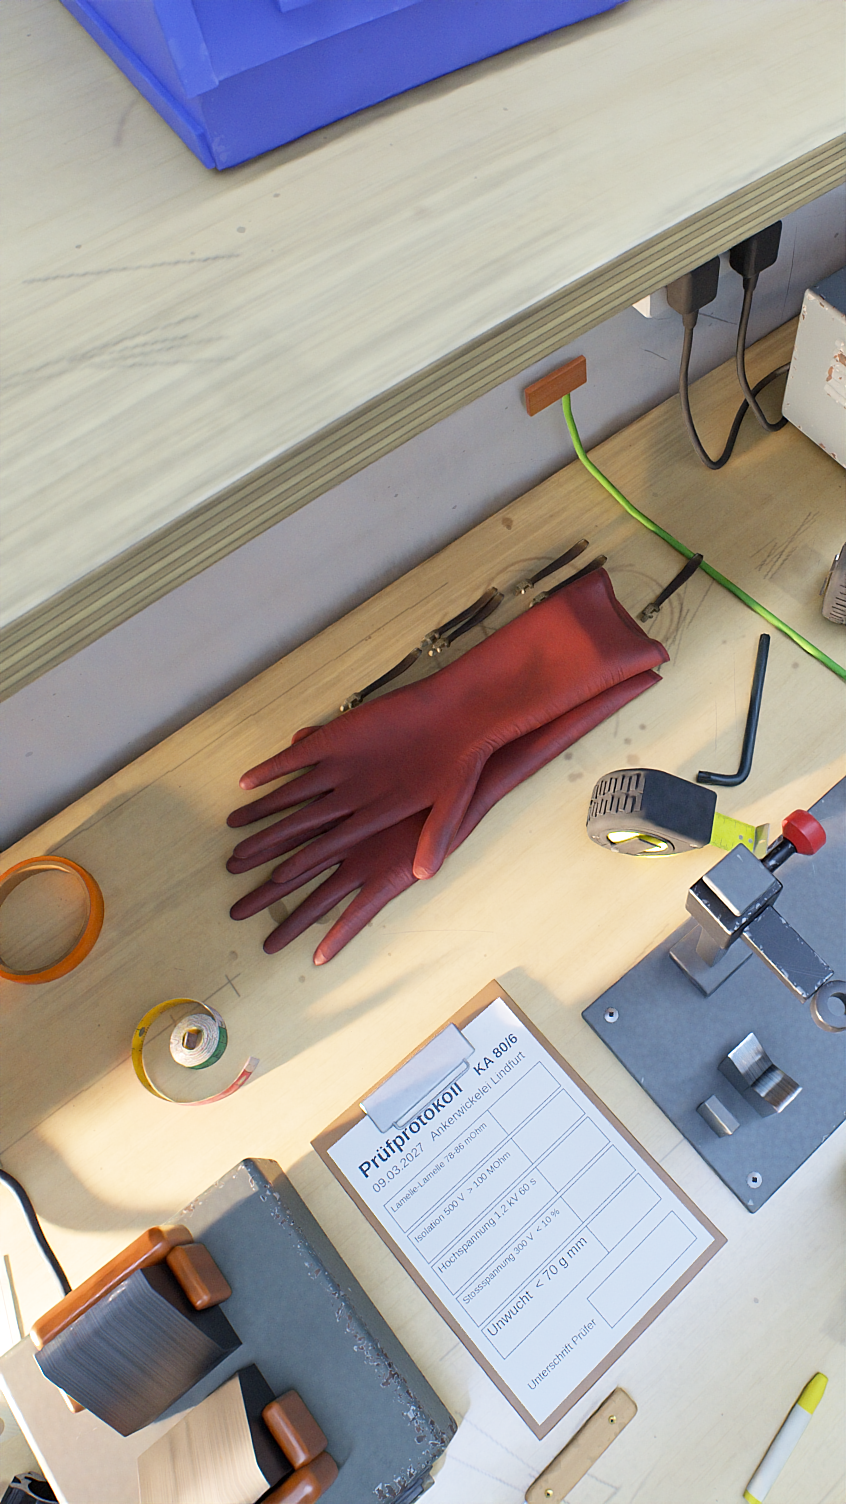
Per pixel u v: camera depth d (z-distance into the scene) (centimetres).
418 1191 62.6
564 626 81.7
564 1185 63.3
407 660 82.2
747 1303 60.6
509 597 86.2
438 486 85.6
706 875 52.9
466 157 28.1
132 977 68.7
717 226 28.4
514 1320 59.1
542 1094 66.1
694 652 84.4
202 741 78.1
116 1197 61.4
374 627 84.1
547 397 85.1
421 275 25.5
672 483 93.1
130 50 27.8
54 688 68.6
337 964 70.2
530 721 78.1
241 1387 49.1
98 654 69.6
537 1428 56.3
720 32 32.0
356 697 80.1
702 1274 61.3
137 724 77.8
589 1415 57.0
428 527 88.6
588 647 80.6
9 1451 53.8
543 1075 66.8
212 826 74.7
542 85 30.0
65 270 25.2
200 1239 55.6
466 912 72.6
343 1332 53.7
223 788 76.3
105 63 30.1
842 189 98.3
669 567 88.5
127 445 22.4
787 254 99.6
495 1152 64.1
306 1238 56.5
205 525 22.3
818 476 94.4
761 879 52.9
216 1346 50.3
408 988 69.6
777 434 96.7
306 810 73.5
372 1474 50.2
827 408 90.6
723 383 99.6
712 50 31.5
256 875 73.0
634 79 30.4
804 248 101.0
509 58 30.7
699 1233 62.2
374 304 25.0
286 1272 55.0
